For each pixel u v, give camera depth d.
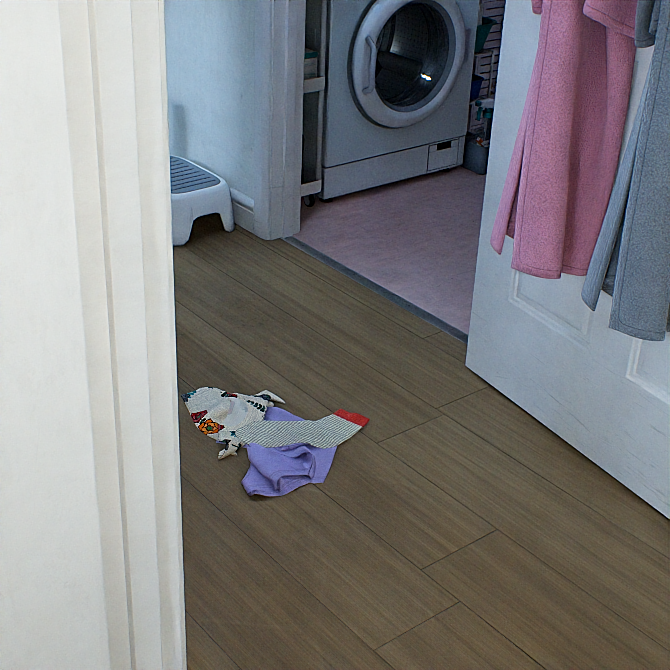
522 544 1.999
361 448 2.249
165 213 0.960
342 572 1.913
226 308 2.770
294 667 1.714
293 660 1.727
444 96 3.457
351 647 1.756
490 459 2.232
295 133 3.054
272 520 2.032
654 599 1.884
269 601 1.842
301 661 1.725
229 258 3.034
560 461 2.236
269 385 2.451
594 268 1.881
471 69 3.548
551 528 2.043
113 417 1.014
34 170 0.818
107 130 0.878
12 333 0.861
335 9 3.108
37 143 0.811
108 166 0.891
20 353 0.873
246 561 1.928
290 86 2.963
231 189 3.235
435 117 3.533
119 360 0.977
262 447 2.177
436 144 3.592
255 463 2.142
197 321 2.703
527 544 2.000
